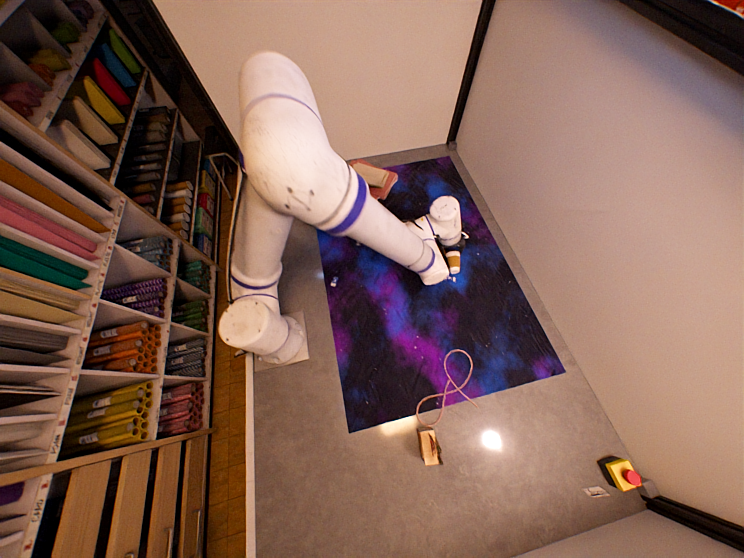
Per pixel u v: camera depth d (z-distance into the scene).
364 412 0.866
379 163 1.422
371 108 1.208
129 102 1.464
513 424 0.848
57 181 0.971
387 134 1.351
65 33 1.205
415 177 1.369
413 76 1.126
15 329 0.787
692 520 0.635
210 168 2.268
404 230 0.563
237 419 1.554
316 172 0.321
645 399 0.718
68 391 0.849
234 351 1.738
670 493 0.709
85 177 1.118
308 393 0.895
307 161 0.309
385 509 0.753
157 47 3.438
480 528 0.732
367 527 0.735
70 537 0.773
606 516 0.742
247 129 0.321
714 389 0.564
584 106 0.703
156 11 0.774
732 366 0.527
